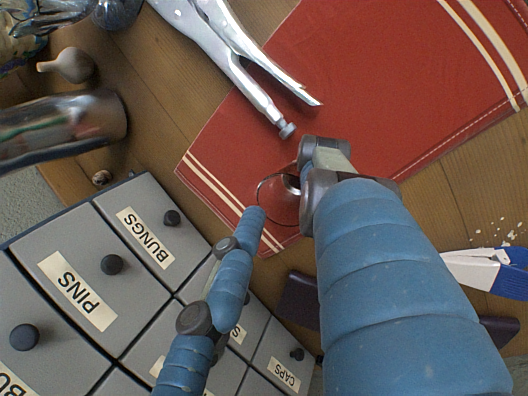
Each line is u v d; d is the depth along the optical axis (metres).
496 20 0.101
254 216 0.130
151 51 0.213
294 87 0.165
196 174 0.273
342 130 0.184
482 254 0.174
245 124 0.216
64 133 0.195
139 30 0.205
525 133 0.127
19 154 0.163
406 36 0.131
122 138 0.277
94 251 0.203
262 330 0.323
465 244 0.189
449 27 0.117
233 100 0.208
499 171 0.148
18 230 0.286
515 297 0.152
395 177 0.185
